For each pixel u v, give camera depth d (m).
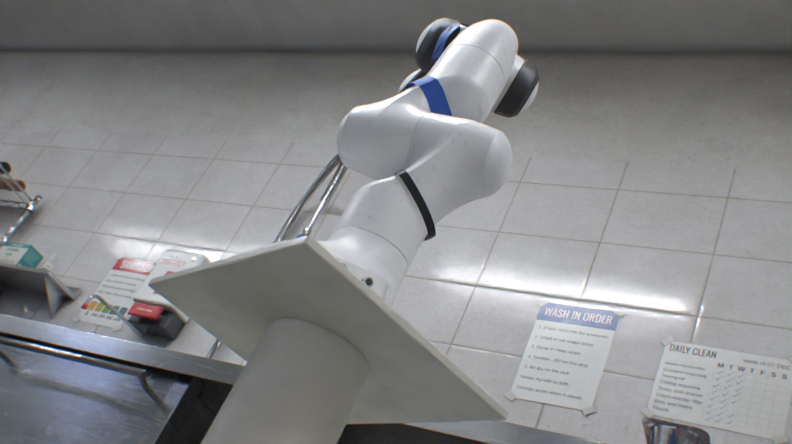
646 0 2.808
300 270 0.960
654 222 2.487
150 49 4.018
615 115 2.814
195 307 1.151
